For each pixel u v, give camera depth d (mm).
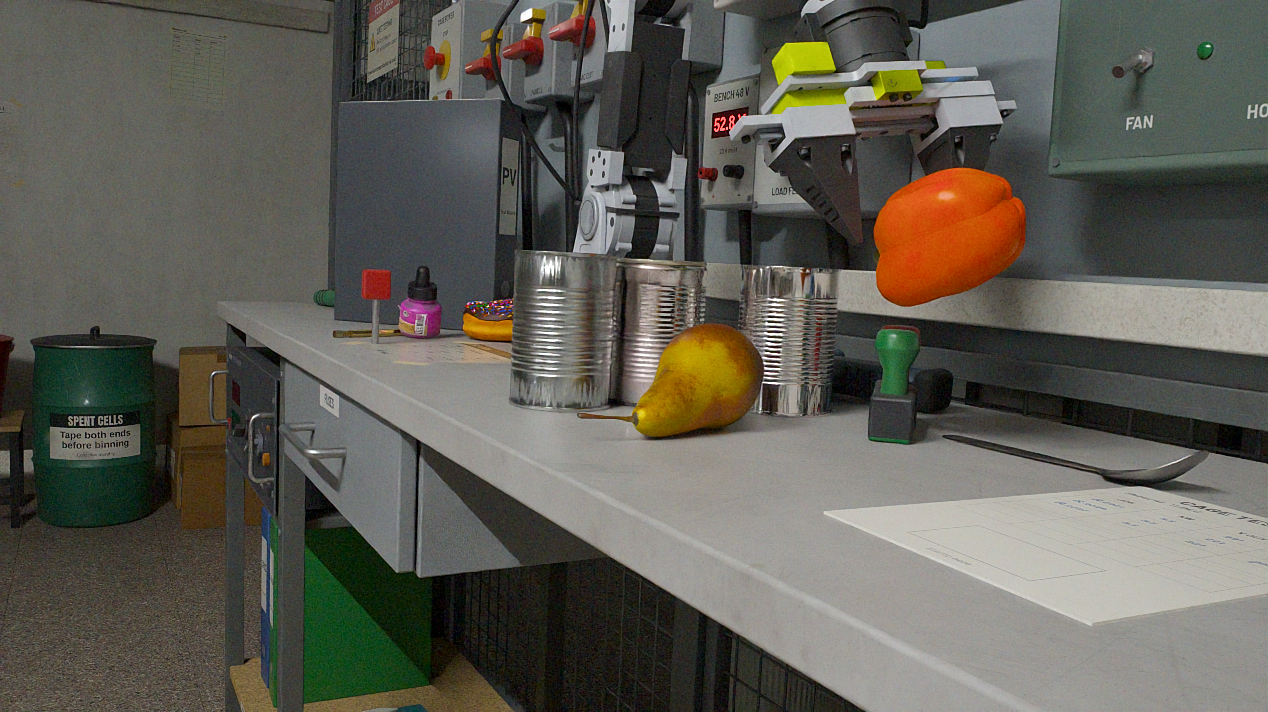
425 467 819
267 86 3962
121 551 3071
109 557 3007
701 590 396
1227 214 665
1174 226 698
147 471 3425
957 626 316
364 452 911
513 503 861
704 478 517
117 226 3758
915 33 905
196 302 3922
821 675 332
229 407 1744
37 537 3162
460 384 834
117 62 3698
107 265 3756
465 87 1760
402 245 1419
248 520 3425
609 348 734
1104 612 332
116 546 3117
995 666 285
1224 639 314
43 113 3601
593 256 708
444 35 1828
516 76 1600
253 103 3944
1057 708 258
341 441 991
